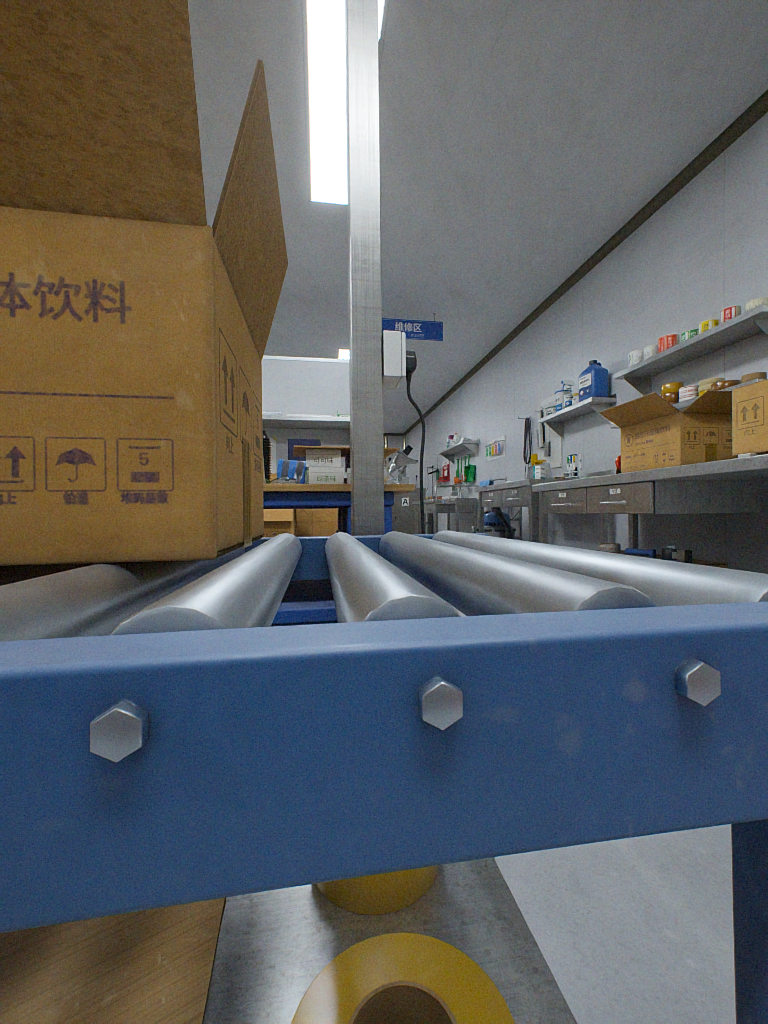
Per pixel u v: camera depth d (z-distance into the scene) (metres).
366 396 0.854
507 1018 0.331
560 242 2.951
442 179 2.382
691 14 1.619
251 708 0.124
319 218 2.683
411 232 2.825
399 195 2.498
